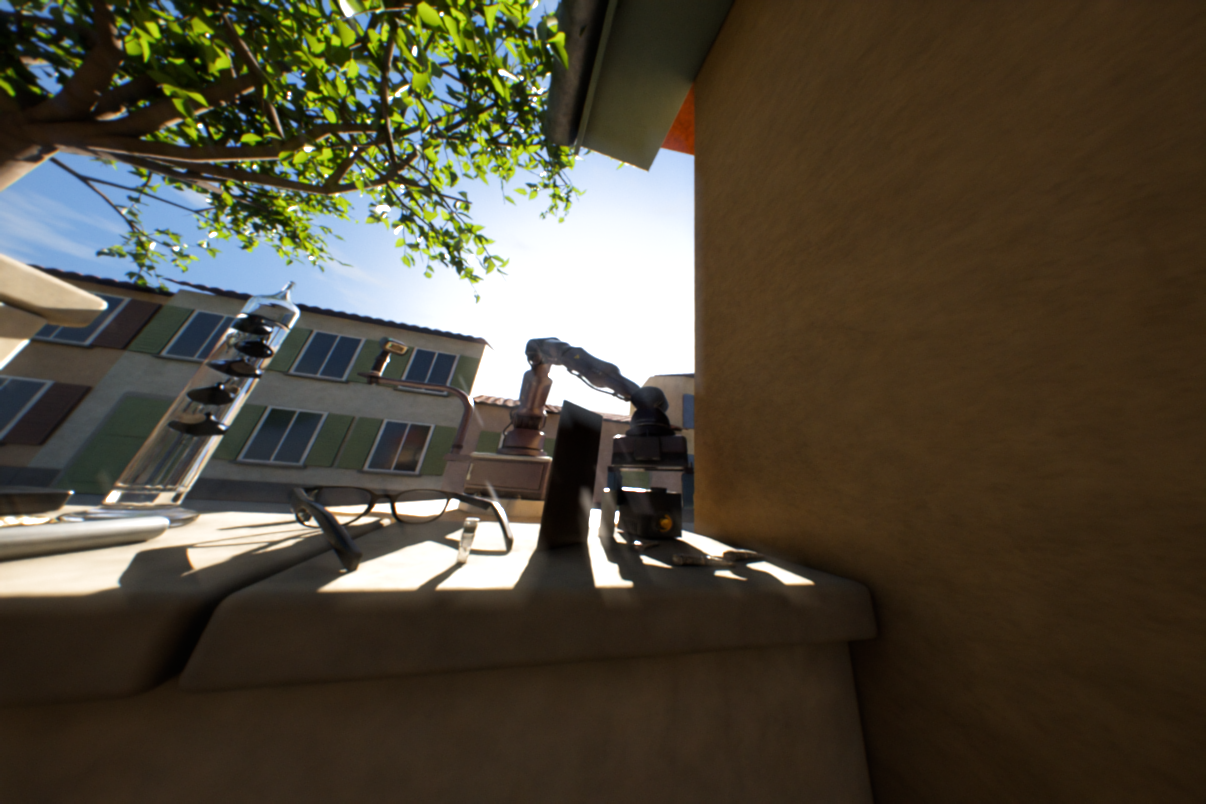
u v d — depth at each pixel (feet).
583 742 0.527
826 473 0.901
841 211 1.065
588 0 2.490
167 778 0.392
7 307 0.948
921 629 0.640
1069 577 0.495
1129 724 0.426
